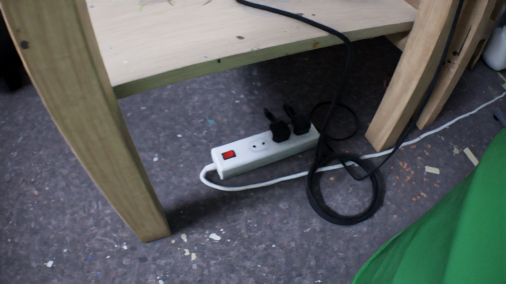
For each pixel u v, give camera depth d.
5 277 0.368
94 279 0.407
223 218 0.505
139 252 0.452
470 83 0.784
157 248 0.460
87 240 0.456
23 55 0.172
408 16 0.424
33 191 0.510
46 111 0.667
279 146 0.565
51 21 0.167
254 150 0.558
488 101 0.727
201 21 0.379
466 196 0.195
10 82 0.692
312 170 0.547
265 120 0.663
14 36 0.159
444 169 0.565
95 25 0.379
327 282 0.420
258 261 0.451
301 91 0.728
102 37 0.357
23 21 0.156
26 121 0.641
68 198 0.510
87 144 0.258
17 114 0.656
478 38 0.451
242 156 0.548
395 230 0.477
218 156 0.547
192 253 0.458
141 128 0.640
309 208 0.519
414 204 0.512
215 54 0.329
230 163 0.537
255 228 0.493
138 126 0.644
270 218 0.506
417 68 0.438
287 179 0.556
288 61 0.808
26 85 0.736
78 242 0.450
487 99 0.734
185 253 0.457
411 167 0.574
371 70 0.796
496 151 0.199
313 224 0.497
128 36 0.356
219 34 0.357
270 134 0.584
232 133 0.637
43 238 0.443
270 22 0.379
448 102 0.717
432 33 0.385
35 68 0.183
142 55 0.328
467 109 0.700
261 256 0.457
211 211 0.514
